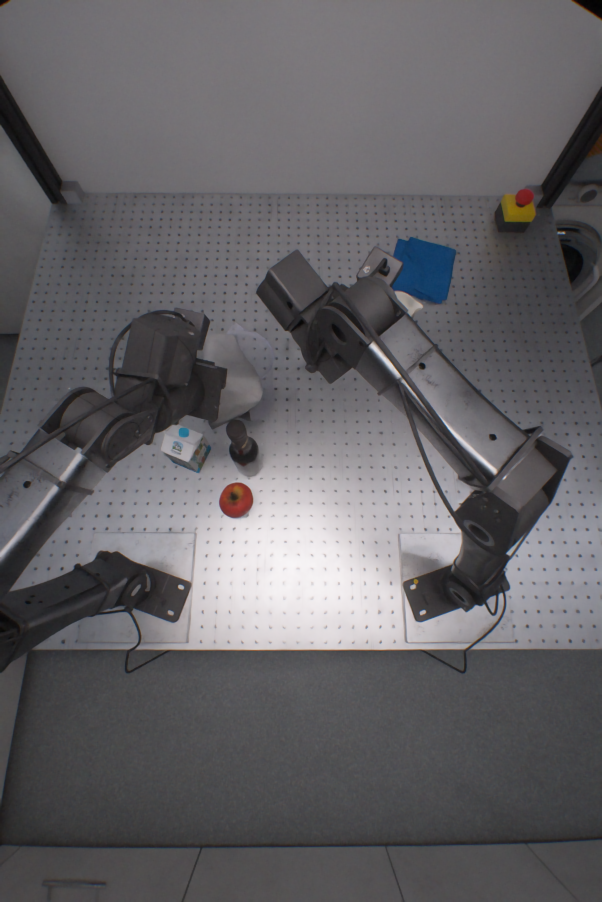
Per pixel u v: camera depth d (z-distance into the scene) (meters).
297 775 1.397
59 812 1.363
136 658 1.505
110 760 1.408
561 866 1.141
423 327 0.932
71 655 1.507
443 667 1.499
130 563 0.633
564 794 1.382
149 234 1.012
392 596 0.758
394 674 1.491
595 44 0.732
